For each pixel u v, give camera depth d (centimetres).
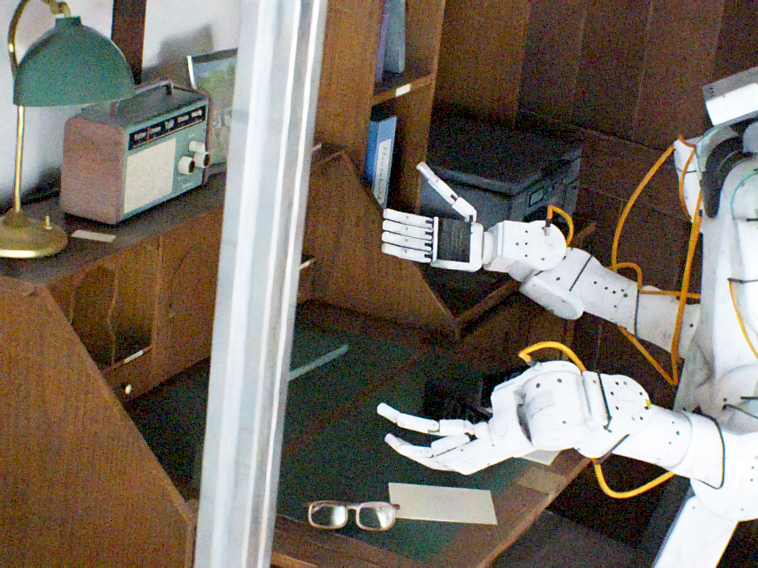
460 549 246.9
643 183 296.3
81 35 238.8
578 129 399.9
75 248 258.6
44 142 281.4
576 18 396.8
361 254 326.0
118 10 290.1
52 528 254.1
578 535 420.9
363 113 325.4
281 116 112.5
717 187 264.4
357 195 323.1
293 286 119.2
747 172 256.9
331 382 297.0
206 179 291.9
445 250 294.0
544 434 232.1
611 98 395.1
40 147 280.7
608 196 400.7
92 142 265.7
